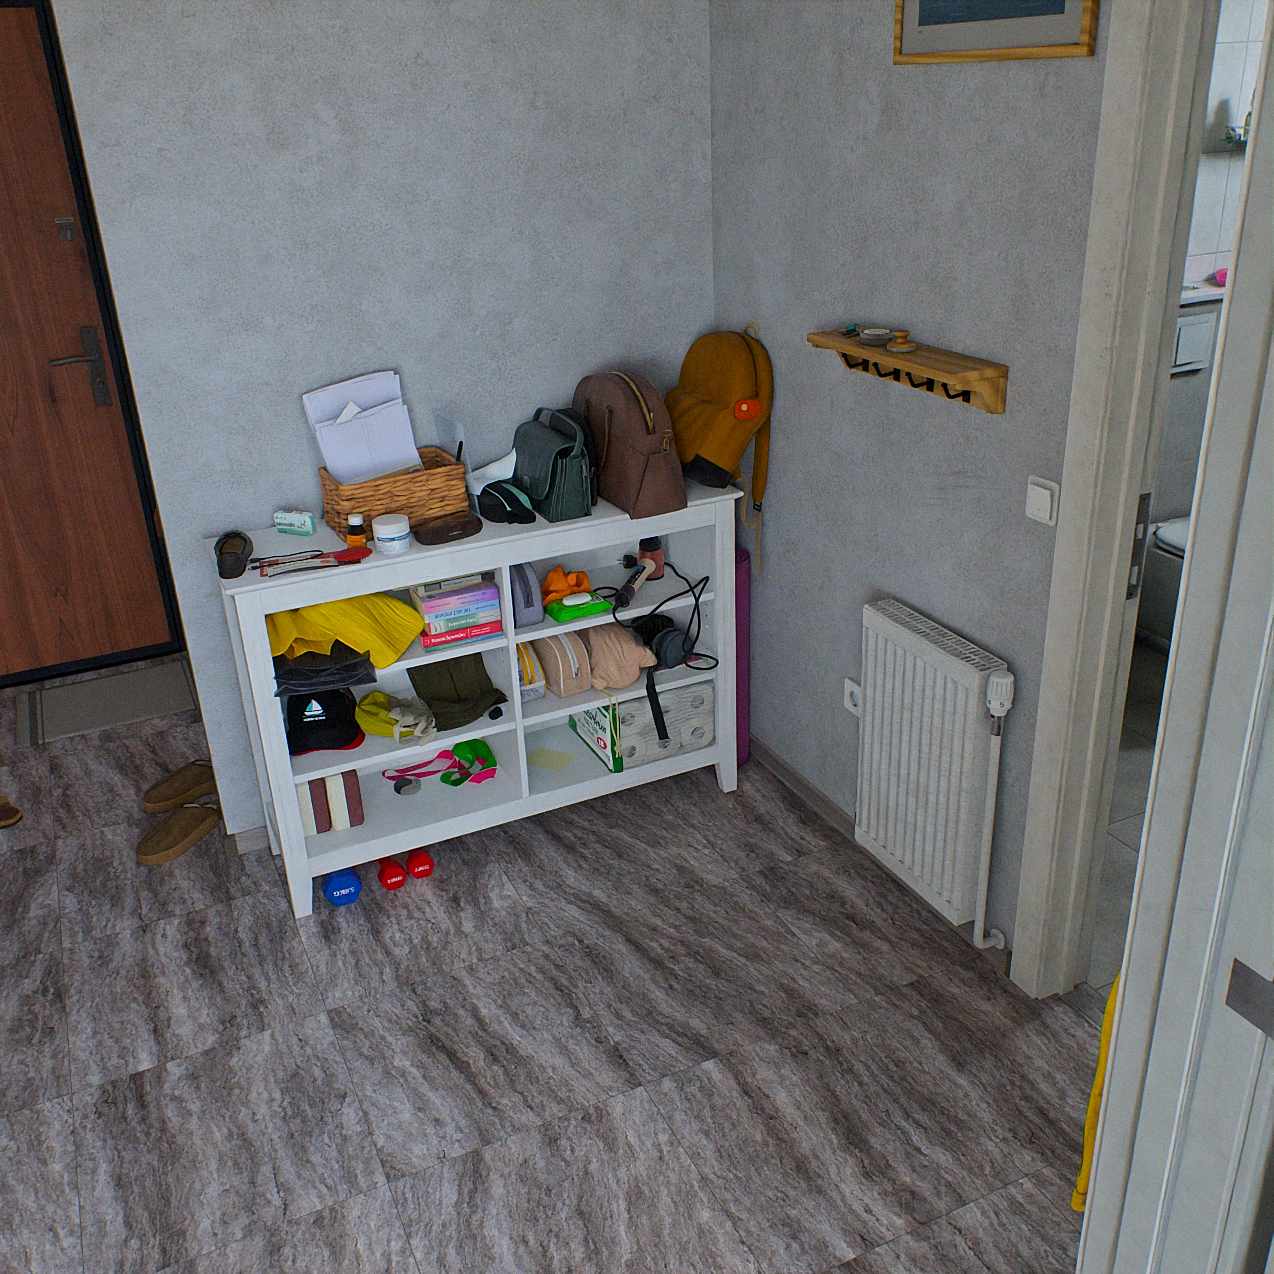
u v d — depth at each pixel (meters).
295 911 2.898
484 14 2.706
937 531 2.540
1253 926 0.880
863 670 2.726
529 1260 2.042
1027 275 2.154
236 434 2.801
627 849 3.117
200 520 2.835
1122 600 2.210
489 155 2.819
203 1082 2.441
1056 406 2.157
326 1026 2.573
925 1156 2.203
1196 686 0.881
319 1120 2.338
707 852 3.091
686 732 3.223
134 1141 2.310
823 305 2.743
